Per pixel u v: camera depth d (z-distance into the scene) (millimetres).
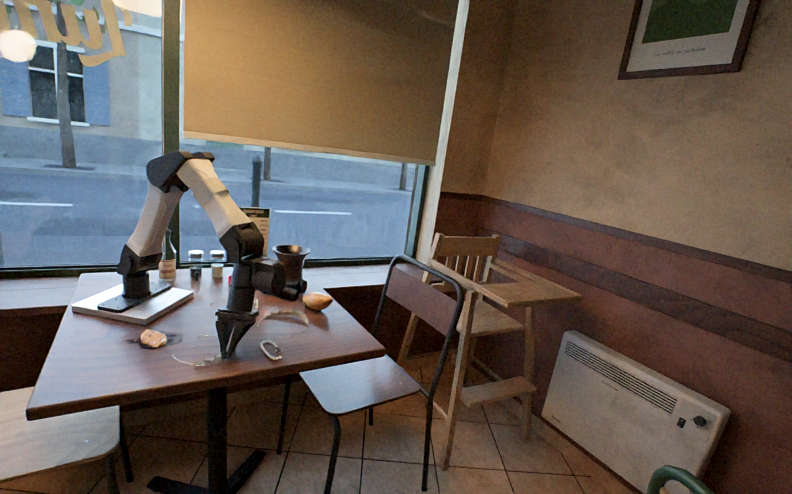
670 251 1374
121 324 923
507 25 1945
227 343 866
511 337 2026
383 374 1402
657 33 1377
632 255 1490
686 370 1336
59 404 645
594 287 1628
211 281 1262
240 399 1791
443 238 1731
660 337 1408
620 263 1531
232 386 1757
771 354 1127
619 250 1533
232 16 1372
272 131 1555
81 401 661
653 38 1389
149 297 1033
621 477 1536
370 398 1256
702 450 1216
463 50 1860
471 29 1848
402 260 2189
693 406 1237
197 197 862
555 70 1760
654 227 1420
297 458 1546
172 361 810
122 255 972
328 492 1188
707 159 1270
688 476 548
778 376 1125
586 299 1660
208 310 1060
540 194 1854
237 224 847
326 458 1568
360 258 2063
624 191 1512
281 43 1479
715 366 1262
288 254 1303
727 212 1228
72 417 992
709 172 1267
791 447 1100
